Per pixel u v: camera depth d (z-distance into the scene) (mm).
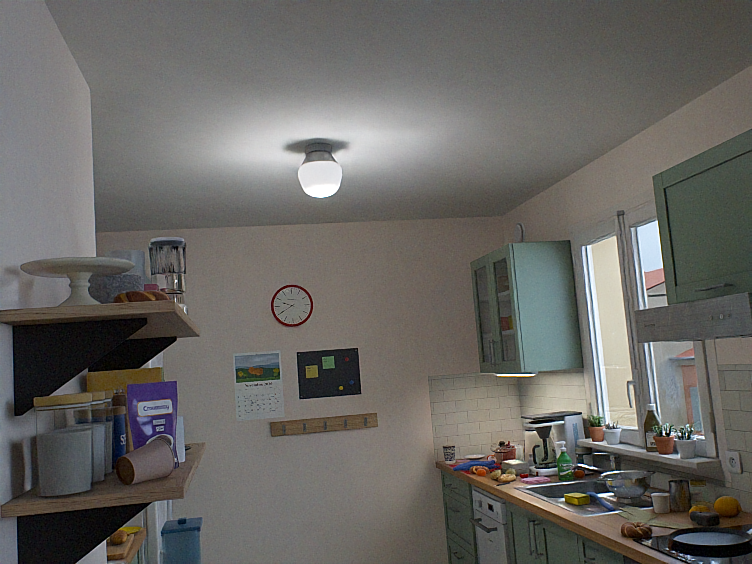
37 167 1684
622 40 2345
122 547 2911
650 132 3298
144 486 1391
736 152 2242
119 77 2331
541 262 4069
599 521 2826
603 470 3546
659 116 3161
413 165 3645
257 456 4664
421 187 4119
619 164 3574
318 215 4656
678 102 2995
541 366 3996
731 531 2465
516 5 2054
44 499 1323
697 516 2651
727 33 2353
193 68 2306
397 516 4772
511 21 2150
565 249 4104
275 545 4617
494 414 4963
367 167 3616
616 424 3669
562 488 3684
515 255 4048
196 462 1764
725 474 2908
